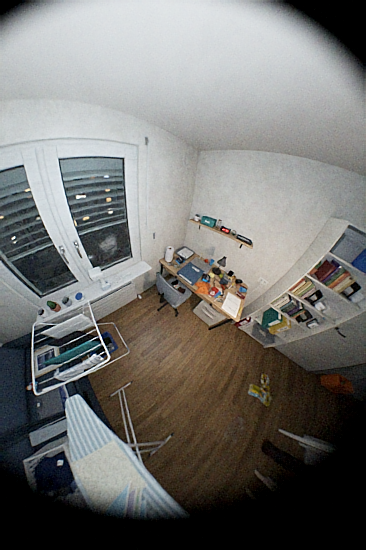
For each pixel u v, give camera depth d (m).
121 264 1.074
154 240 1.260
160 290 1.153
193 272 1.267
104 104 0.250
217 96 0.167
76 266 0.712
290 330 0.459
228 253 1.224
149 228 1.104
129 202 0.796
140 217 0.951
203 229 1.448
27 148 0.179
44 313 0.492
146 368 0.737
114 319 1.294
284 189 0.455
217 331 1.096
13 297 0.341
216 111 0.268
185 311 1.461
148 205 0.941
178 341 1.047
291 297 0.479
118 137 0.450
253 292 0.996
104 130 0.372
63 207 0.475
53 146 0.261
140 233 1.051
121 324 1.240
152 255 1.386
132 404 0.357
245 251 1.009
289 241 0.543
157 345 1.007
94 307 0.975
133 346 0.977
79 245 0.666
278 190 0.506
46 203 0.388
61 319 0.761
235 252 1.131
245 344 0.808
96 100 0.208
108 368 0.679
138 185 0.769
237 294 0.958
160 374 0.675
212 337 1.031
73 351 0.368
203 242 1.529
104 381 0.533
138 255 1.198
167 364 0.783
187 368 0.718
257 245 0.861
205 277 1.185
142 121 0.452
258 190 0.668
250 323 0.841
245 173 0.699
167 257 1.480
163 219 1.185
